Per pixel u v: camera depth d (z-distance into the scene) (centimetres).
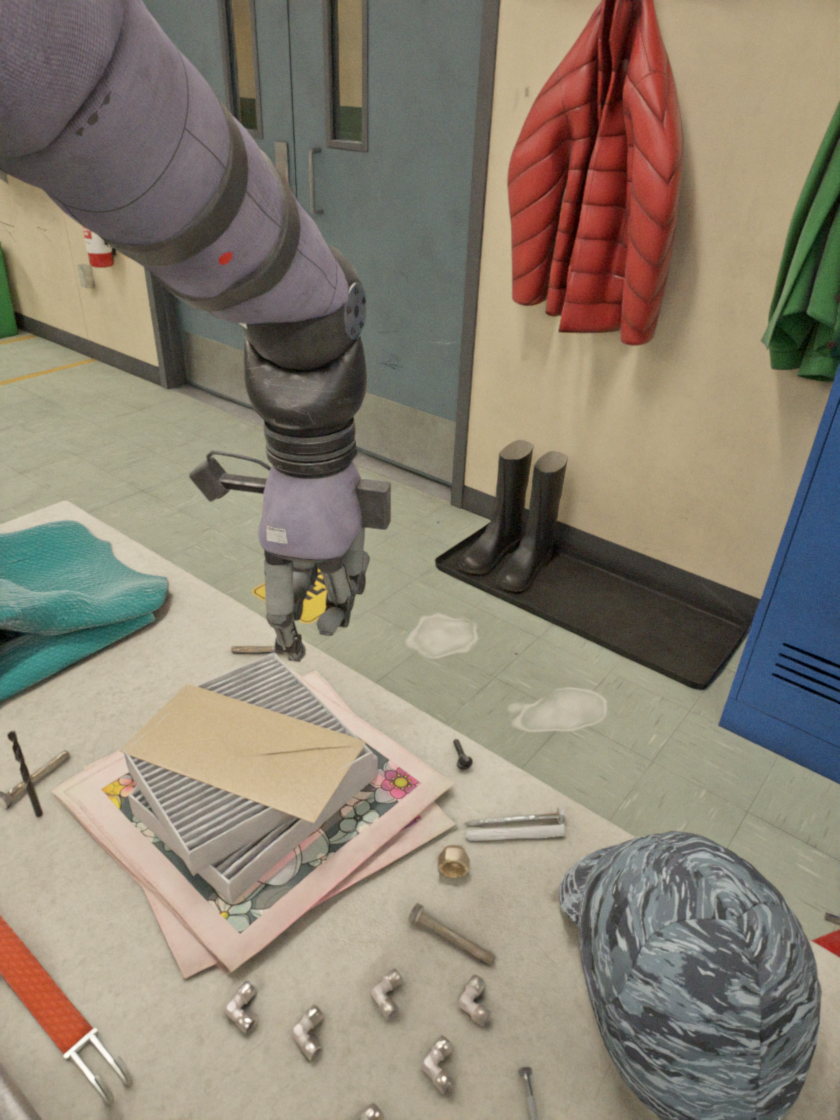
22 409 352.6
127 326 380.6
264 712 82.0
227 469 308.7
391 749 85.8
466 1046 61.2
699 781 181.0
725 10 174.9
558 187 201.0
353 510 51.8
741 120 181.6
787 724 183.8
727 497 221.3
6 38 19.8
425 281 268.4
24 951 65.5
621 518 246.5
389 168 259.0
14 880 72.1
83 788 80.2
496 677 209.3
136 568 116.1
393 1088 58.5
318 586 242.4
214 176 29.8
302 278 38.5
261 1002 63.5
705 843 60.2
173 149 27.6
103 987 64.1
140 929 68.5
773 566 170.0
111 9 22.8
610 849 66.6
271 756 76.8
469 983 64.2
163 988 64.2
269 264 35.1
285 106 276.0
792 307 173.2
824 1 163.4
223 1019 62.3
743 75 177.8
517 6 203.0
